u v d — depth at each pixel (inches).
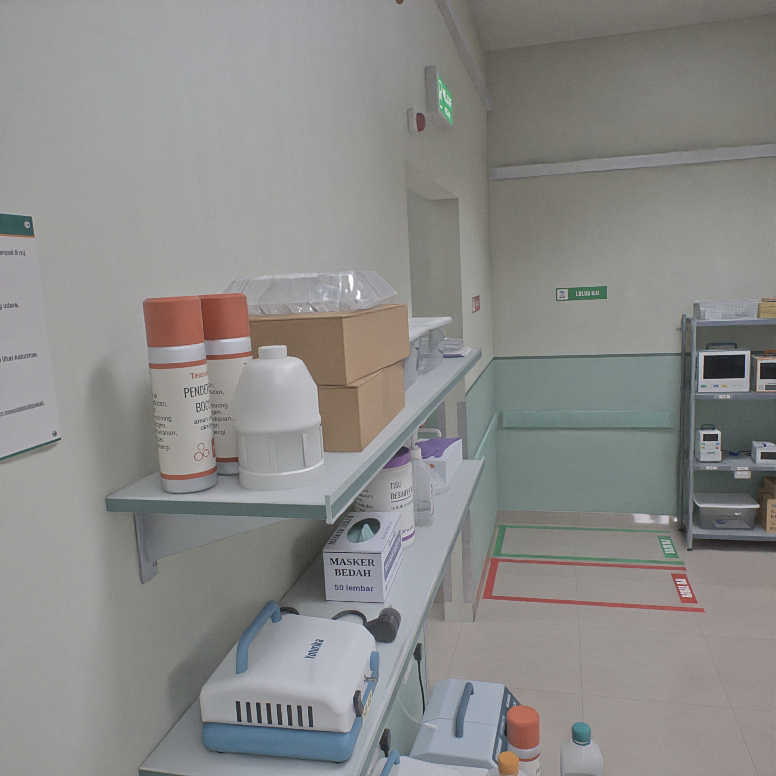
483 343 170.44
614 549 178.66
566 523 197.51
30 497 24.86
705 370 168.50
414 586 47.41
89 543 27.93
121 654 29.87
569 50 176.88
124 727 30.01
